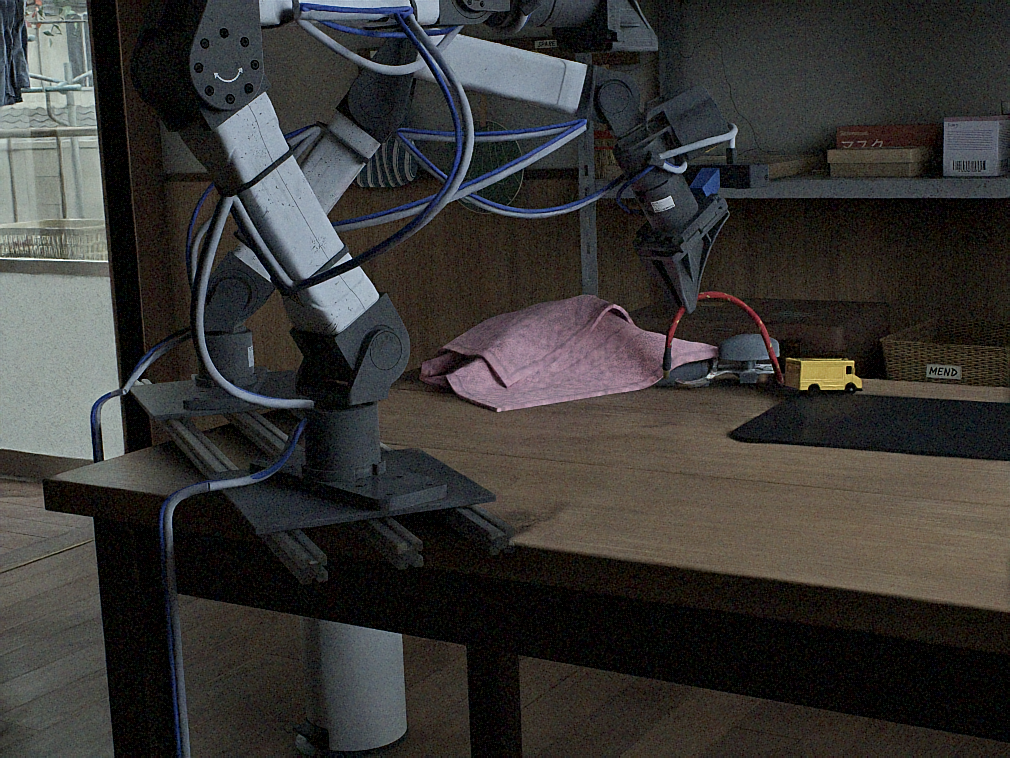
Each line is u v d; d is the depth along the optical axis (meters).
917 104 2.968
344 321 1.213
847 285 3.102
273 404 1.211
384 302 1.237
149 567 1.452
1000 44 2.869
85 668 2.958
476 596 1.258
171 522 1.231
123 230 3.962
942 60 2.929
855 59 3.016
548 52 3.348
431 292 3.636
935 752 2.443
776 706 2.650
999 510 1.213
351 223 1.592
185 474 1.438
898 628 1.025
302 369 1.273
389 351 1.236
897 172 2.669
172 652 1.249
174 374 4.096
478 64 1.626
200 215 3.972
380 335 1.228
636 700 2.699
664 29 3.194
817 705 1.115
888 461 1.386
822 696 1.111
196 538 1.413
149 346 4.009
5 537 3.910
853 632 1.090
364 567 1.314
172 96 1.124
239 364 1.683
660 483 1.338
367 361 1.223
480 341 1.840
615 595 1.137
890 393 1.693
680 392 1.744
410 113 3.582
